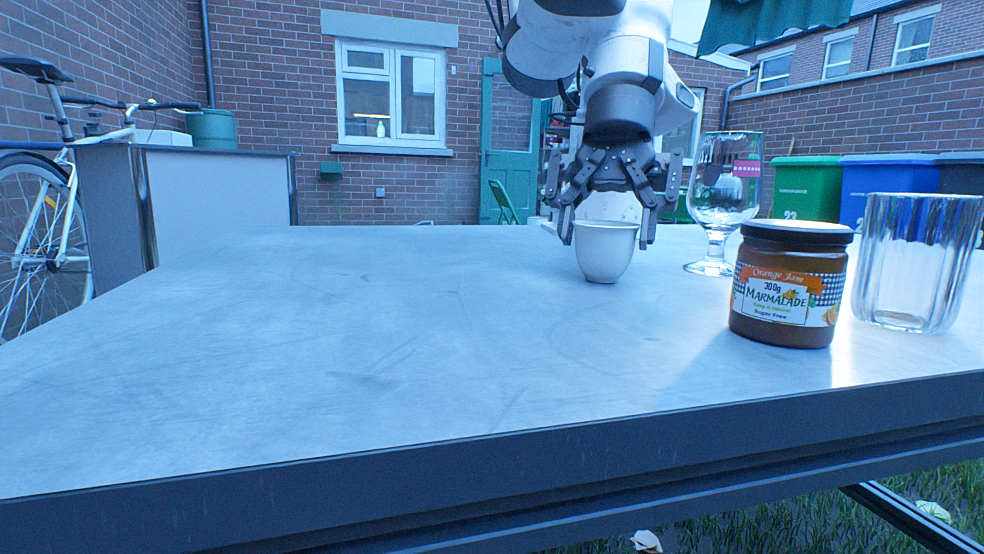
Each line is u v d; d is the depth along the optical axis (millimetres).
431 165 5038
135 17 3146
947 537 829
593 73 501
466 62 4919
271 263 527
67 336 290
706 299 424
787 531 1099
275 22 4365
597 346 299
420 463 189
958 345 321
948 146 3715
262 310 354
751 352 296
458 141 5065
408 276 482
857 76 4336
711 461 248
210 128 3755
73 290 2358
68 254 2327
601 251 456
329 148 4719
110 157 1125
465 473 196
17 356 259
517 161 5107
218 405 212
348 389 231
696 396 234
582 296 422
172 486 164
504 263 566
